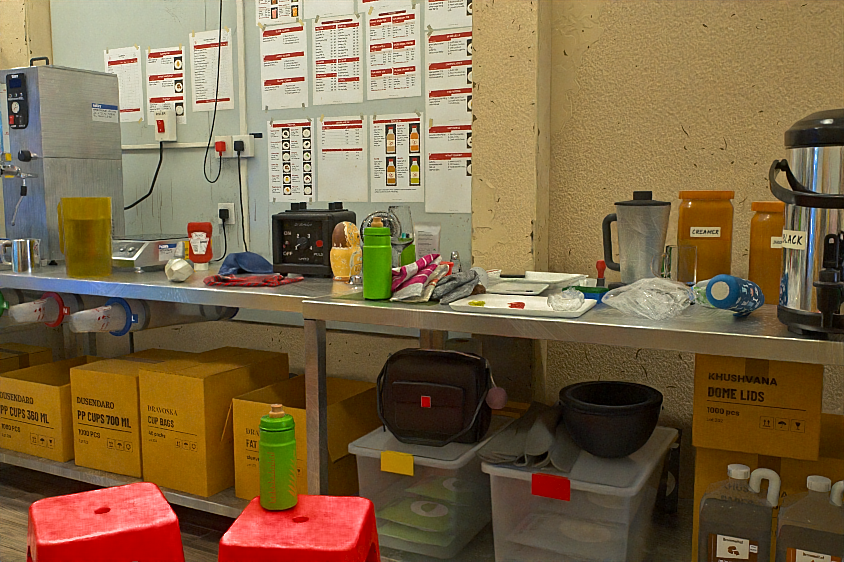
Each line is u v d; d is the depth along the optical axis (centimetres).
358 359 307.8
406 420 211.6
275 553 146.2
